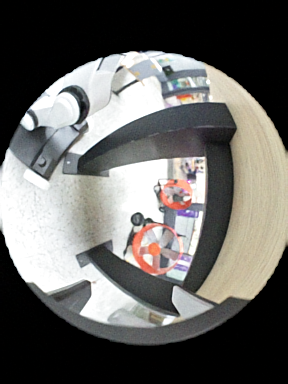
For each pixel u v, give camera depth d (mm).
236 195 158
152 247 981
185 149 278
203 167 9541
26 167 204
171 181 1631
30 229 243
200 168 9705
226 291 65
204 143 209
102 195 812
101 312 551
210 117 122
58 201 459
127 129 254
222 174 189
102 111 604
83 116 140
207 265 215
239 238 112
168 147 280
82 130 391
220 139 162
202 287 198
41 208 340
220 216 200
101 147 343
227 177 182
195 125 147
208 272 209
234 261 99
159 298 310
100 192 789
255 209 77
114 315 674
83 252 607
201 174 9788
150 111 1409
